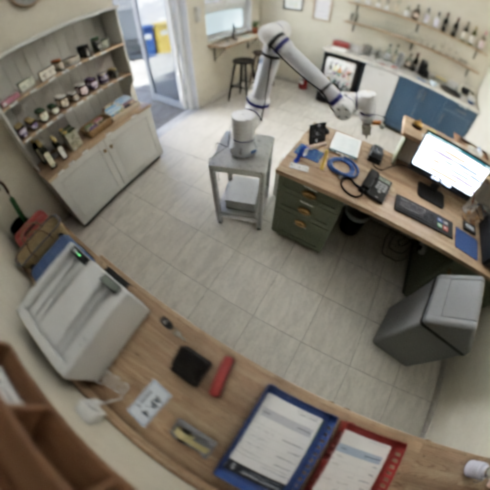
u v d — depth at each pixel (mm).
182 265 1897
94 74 1656
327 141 1612
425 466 498
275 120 3096
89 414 488
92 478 240
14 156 1368
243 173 1566
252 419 646
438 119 2536
